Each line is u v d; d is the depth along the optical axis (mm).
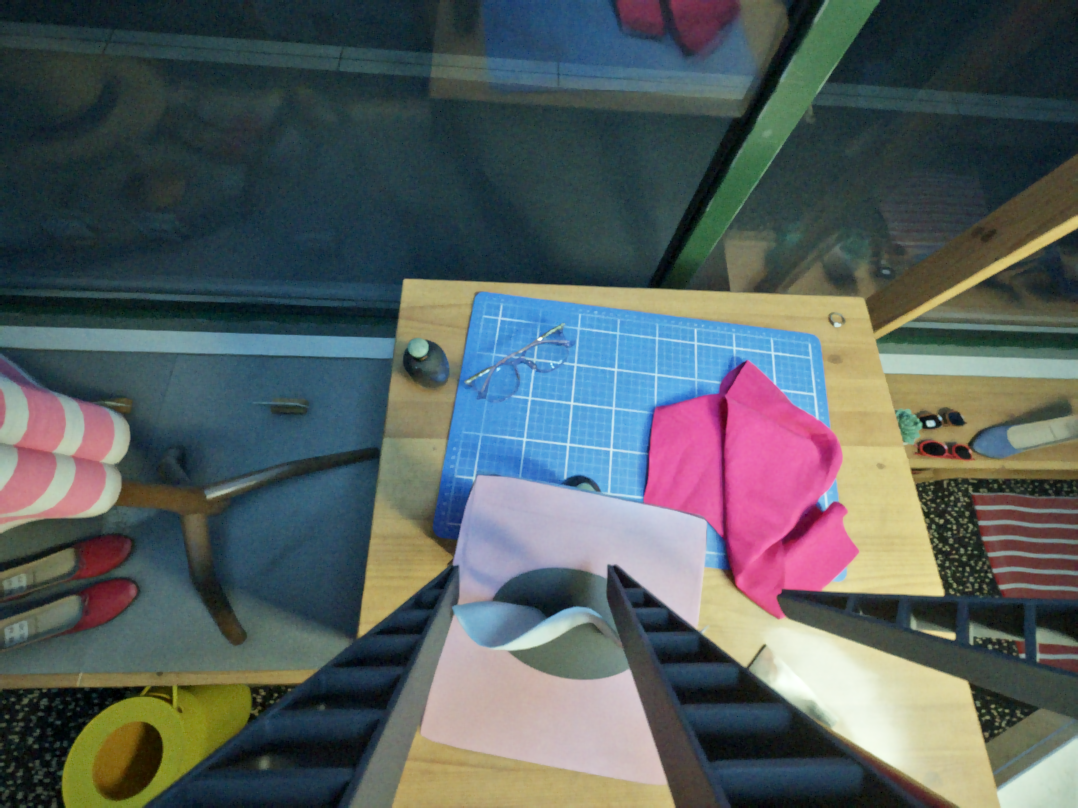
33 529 810
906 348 1026
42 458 258
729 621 425
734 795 72
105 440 293
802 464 467
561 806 369
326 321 922
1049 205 469
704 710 86
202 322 911
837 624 149
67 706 1087
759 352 523
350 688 97
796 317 546
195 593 794
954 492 1431
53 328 938
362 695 98
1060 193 460
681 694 100
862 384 521
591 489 363
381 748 78
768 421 465
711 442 472
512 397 483
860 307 557
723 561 441
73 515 275
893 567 453
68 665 746
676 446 469
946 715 412
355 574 823
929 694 417
